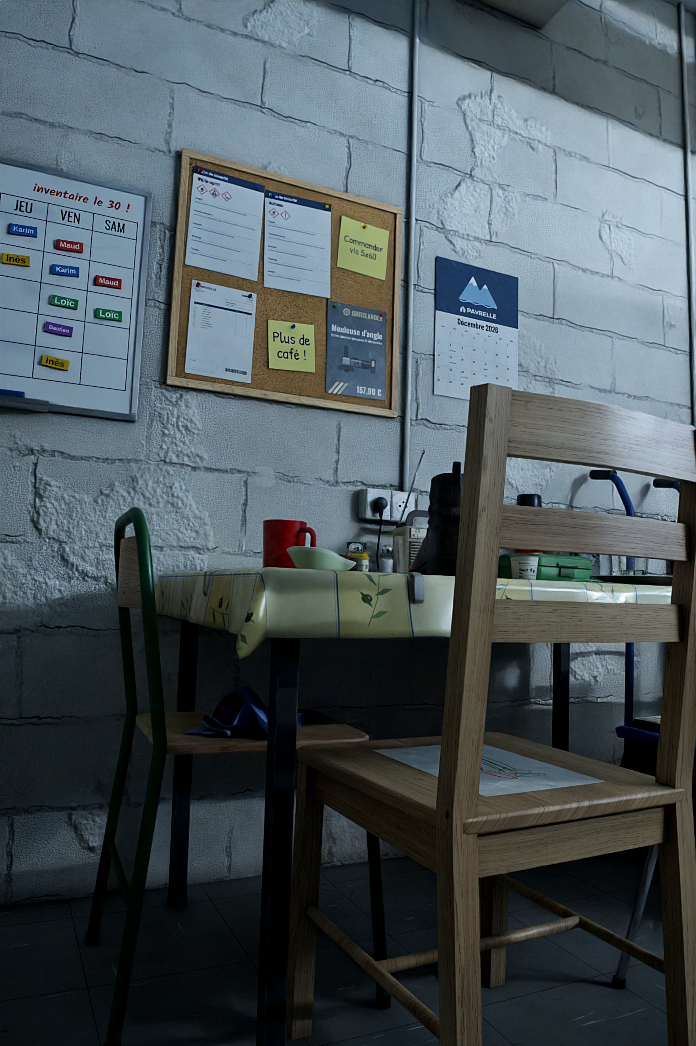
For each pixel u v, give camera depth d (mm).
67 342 1701
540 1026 1188
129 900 1099
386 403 2051
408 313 2100
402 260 2123
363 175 2088
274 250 1938
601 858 2005
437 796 854
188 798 1639
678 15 2745
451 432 2150
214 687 1801
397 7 2184
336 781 1100
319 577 1076
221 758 1795
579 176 2448
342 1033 1155
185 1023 1166
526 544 863
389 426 2063
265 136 1967
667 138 2655
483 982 1325
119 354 1750
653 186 2601
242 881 1771
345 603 1081
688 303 2630
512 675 2180
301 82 2026
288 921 1070
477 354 2205
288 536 1337
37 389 1665
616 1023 1199
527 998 1275
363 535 2004
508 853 867
